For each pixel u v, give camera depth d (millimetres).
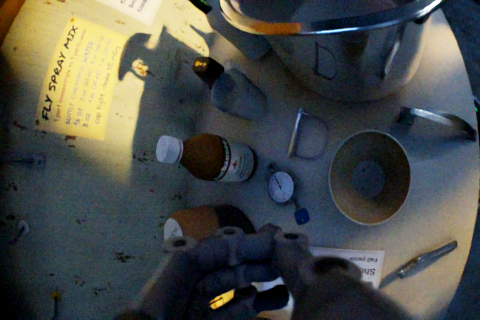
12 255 95
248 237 89
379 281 188
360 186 227
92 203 257
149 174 361
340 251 233
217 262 81
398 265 177
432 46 153
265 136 334
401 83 178
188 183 451
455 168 139
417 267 157
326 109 271
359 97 218
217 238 86
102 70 250
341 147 194
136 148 332
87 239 243
